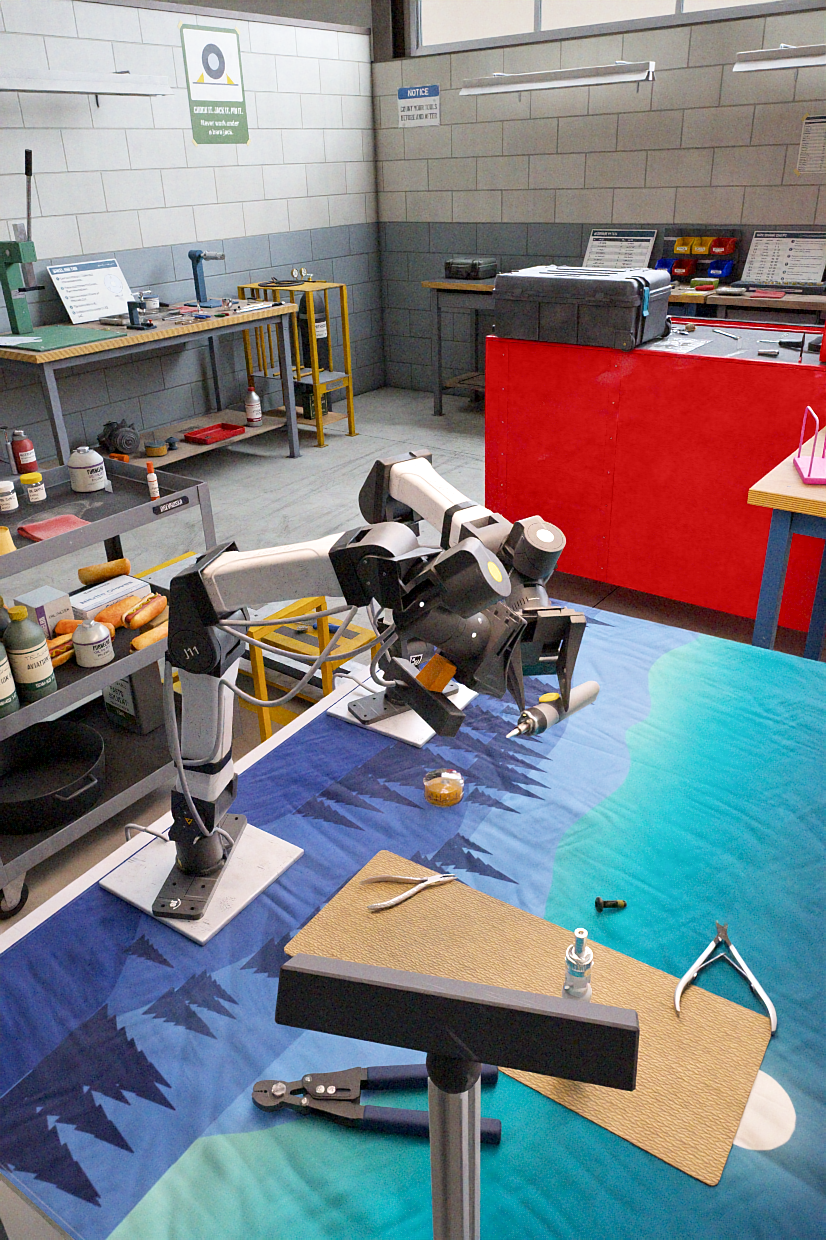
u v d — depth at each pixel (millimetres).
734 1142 888
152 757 2539
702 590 3181
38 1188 872
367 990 427
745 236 5244
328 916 1171
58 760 2535
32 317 4785
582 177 5688
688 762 1442
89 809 2341
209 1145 904
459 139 6094
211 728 1104
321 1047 1000
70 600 2487
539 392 3278
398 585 909
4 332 4651
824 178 4896
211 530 2342
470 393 6699
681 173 5326
